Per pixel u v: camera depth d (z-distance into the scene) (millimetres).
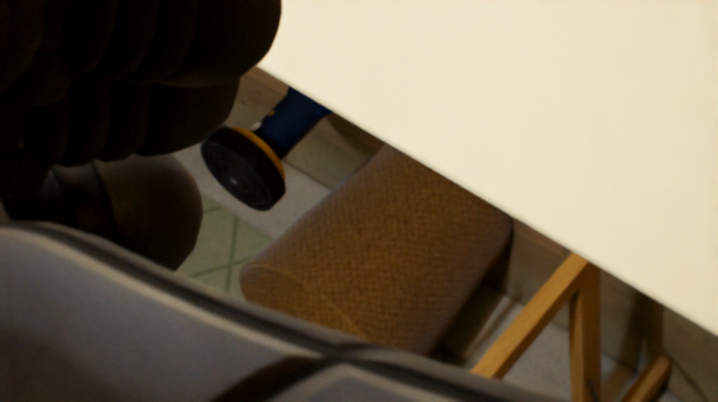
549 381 2502
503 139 632
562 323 2545
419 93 649
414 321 2300
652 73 544
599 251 643
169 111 149
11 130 143
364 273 2276
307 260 2284
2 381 67
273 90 2640
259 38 131
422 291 2308
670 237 604
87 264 72
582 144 600
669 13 518
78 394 66
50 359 67
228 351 68
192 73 131
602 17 541
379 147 2539
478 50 601
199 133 152
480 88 618
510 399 68
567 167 617
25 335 68
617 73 557
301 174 2763
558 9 554
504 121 623
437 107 647
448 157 669
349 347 70
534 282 2515
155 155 154
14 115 142
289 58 698
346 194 2367
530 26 570
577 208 632
